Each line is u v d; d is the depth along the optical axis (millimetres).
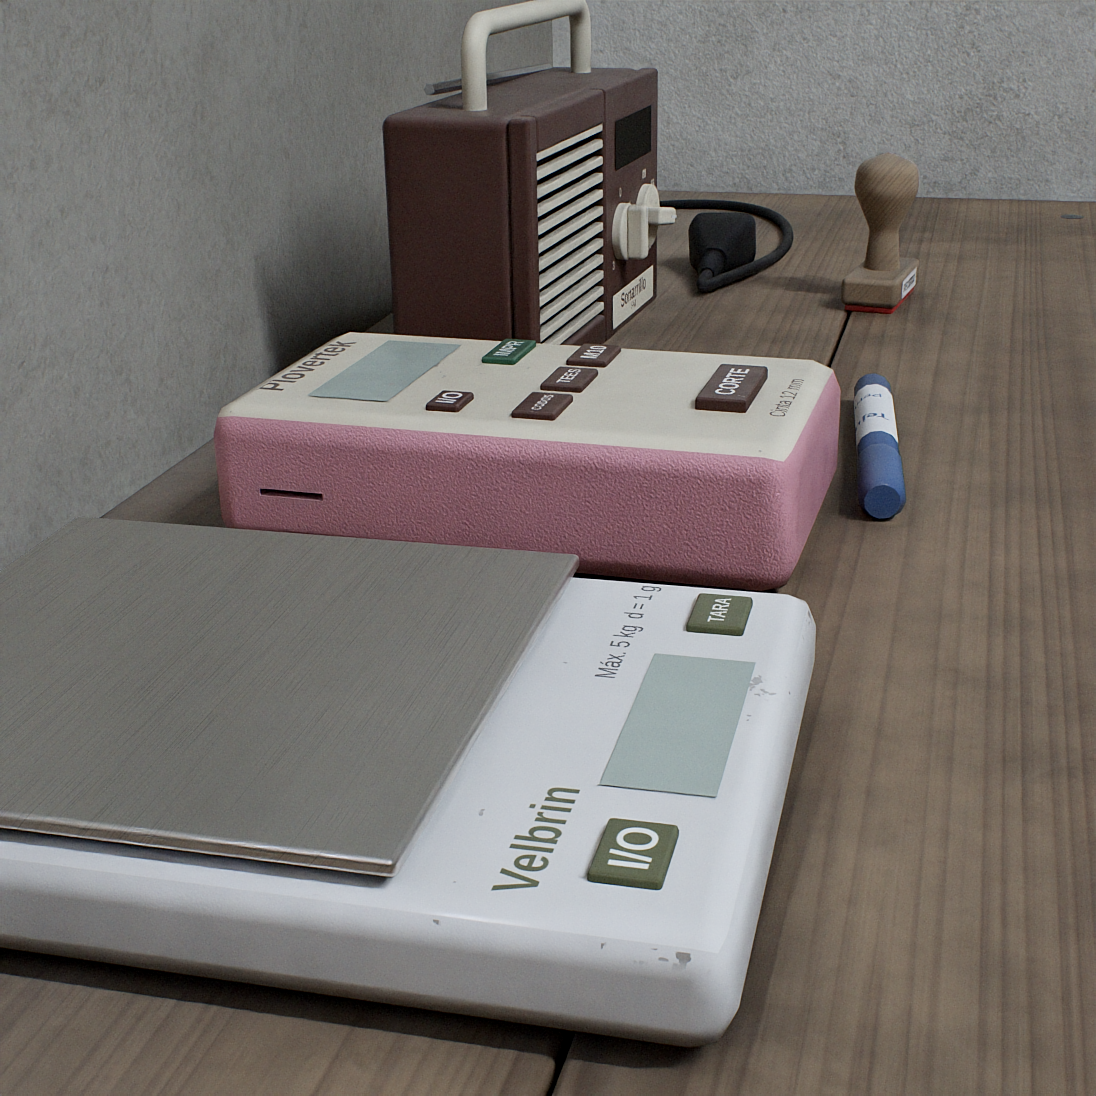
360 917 297
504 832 315
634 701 363
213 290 680
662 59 1143
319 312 790
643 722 354
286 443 511
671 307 822
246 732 342
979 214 1031
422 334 679
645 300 816
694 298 839
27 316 549
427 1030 307
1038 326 774
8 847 316
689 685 370
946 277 871
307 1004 315
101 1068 299
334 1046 303
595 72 780
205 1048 303
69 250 571
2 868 314
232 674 367
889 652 452
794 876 352
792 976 320
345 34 793
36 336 555
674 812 320
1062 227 988
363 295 845
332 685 361
